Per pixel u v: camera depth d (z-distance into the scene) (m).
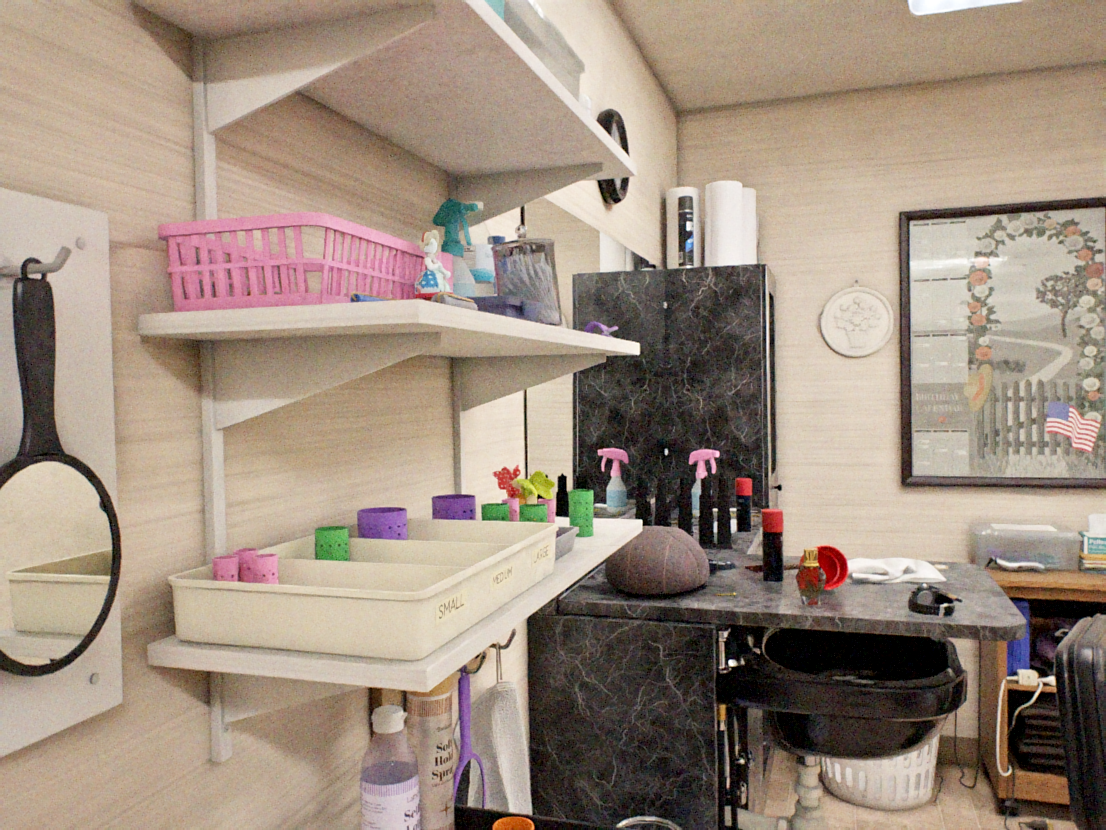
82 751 0.708
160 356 0.794
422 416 1.292
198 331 0.731
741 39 2.682
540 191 1.345
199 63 0.833
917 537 3.158
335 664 0.700
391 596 0.691
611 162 1.313
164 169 0.801
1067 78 2.970
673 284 2.961
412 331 0.763
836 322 3.213
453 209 1.225
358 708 1.113
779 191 3.270
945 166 3.094
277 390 0.823
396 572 0.825
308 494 1.013
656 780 1.641
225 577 0.774
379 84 0.961
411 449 1.258
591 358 1.328
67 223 0.680
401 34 0.774
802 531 3.280
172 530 0.806
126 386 0.756
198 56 0.833
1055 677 1.666
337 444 1.072
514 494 1.401
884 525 3.191
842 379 3.221
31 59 0.669
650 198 2.888
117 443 0.746
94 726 0.720
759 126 3.285
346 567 0.842
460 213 1.221
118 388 0.747
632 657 1.648
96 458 0.704
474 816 1.088
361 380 1.128
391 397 1.203
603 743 1.670
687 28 2.592
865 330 3.179
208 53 0.836
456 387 1.392
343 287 0.756
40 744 0.671
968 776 3.045
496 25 0.827
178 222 0.817
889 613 1.566
